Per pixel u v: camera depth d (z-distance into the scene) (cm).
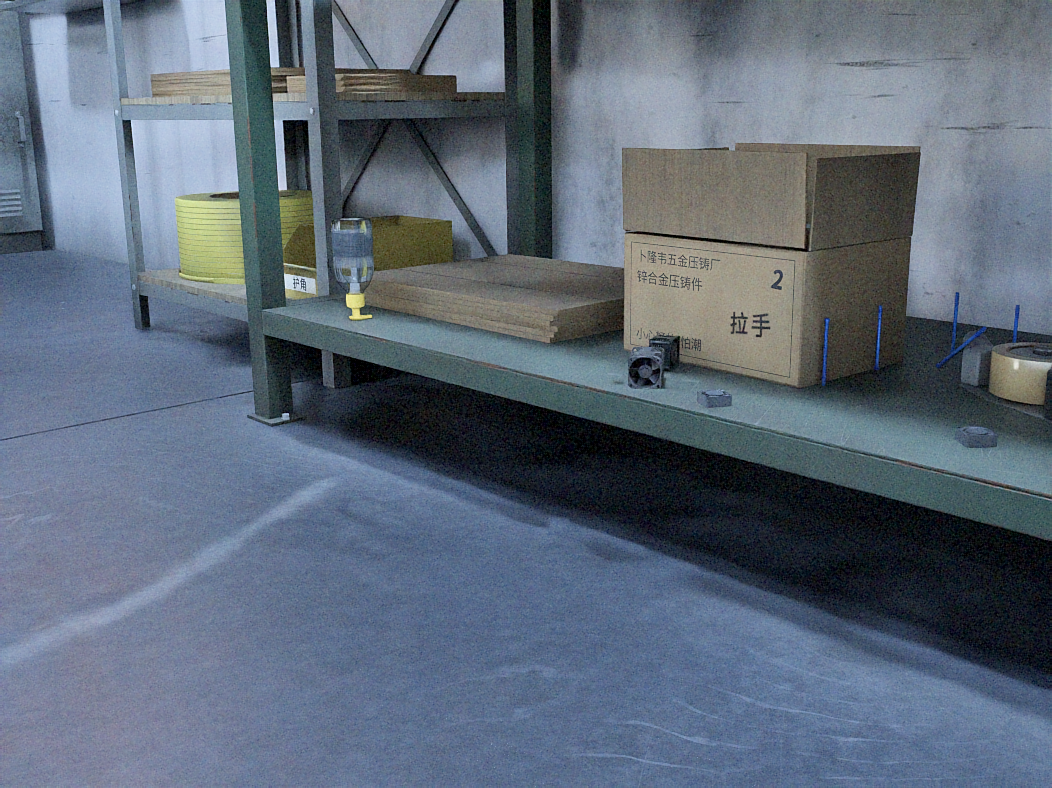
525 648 114.4
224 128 337.2
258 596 127.4
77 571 134.9
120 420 200.6
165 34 353.8
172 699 105.3
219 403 211.4
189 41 343.5
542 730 99.4
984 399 129.2
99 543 143.6
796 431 117.7
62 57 414.6
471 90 253.6
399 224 262.0
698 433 126.1
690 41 207.3
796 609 122.5
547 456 177.1
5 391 222.5
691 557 136.9
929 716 100.9
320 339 180.6
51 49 420.6
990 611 121.5
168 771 93.9
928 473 106.2
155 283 273.0
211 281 263.5
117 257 410.0
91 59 396.7
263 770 93.8
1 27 421.8
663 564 134.9
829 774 92.3
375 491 161.9
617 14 218.8
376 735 98.9
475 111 233.9
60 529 148.6
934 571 132.0
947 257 178.3
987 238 173.1
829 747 96.2
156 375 234.4
